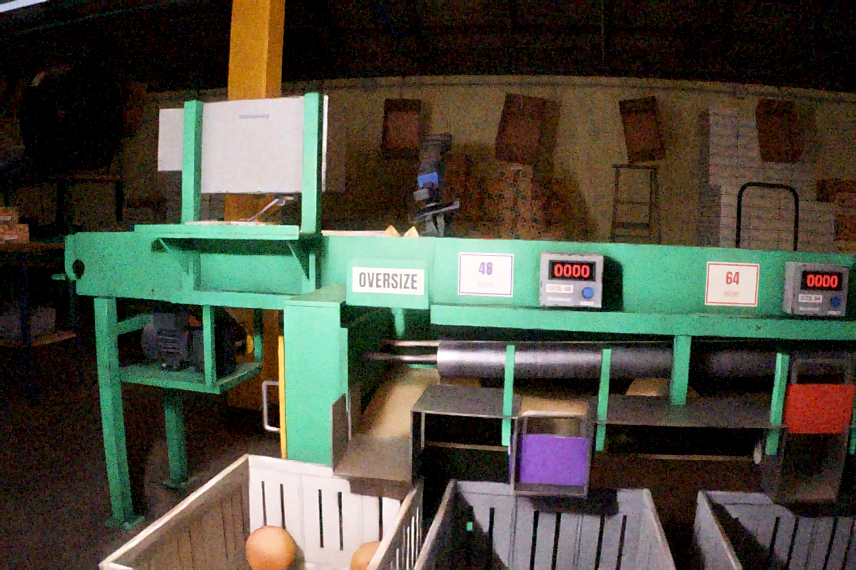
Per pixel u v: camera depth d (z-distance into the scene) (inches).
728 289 47.20
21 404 116.52
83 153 212.73
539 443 45.30
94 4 220.07
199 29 239.17
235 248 67.31
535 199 225.51
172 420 85.31
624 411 45.99
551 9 213.24
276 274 66.63
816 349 47.55
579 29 220.52
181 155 67.89
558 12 214.47
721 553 37.41
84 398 124.54
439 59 246.72
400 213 254.68
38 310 135.68
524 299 50.48
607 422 43.61
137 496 81.65
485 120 244.66
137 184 277.43
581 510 47.46
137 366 76.68
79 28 224.45
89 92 209.96
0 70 256.59
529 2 210.76
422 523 50.05
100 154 210.39
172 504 80.38
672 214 234.06
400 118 210.74
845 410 40.57
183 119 67.46
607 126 235.76
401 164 252.73
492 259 50.66
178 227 59.63
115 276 70.82
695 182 231.11
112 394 70.95
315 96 62.39
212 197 250.70
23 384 130.76
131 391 132.34
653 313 47.31
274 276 66.70
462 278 51.27
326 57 255.54
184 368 76.55
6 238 128.11
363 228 248.35
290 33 241.05
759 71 222.46
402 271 51.93
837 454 41.28
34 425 105.32
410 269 51.79
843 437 40.62
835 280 43.09
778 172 207.30
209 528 46.04
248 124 65.73
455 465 66.88
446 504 44.72
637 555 46.73
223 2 210.07
